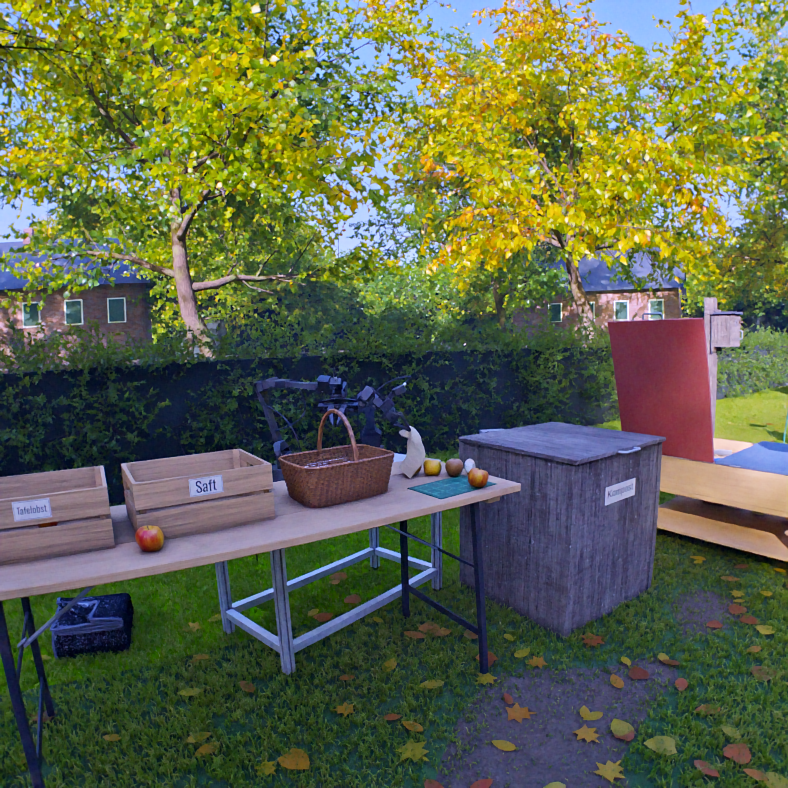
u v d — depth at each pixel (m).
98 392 3.818
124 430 3.995
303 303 48.341
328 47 14.892
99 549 1.244
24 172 10.519
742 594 2.209
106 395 3.900
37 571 1.089
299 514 1.554
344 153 9.281
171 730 1.496
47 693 1.481
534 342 7.064
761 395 10.543
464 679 1.836
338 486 1.632
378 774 1.366
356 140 9.926
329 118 14.208
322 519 1.504
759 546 2.462
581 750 1.399
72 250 13.982
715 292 28.429
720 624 1.985
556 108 17.608
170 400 4.330
